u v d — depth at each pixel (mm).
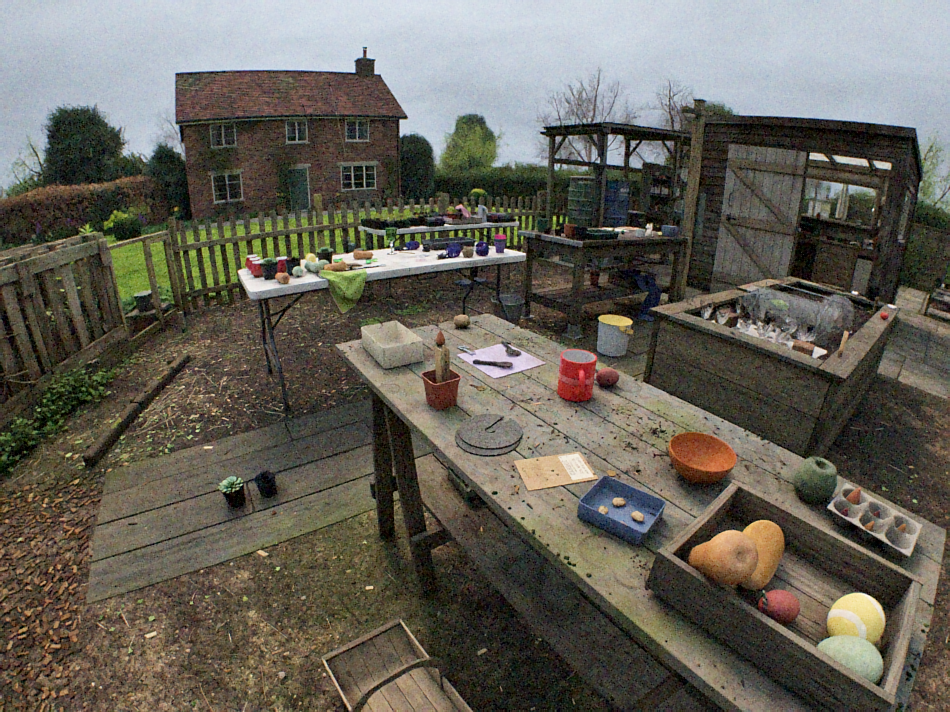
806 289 3332
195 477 1811
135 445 1990
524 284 3970
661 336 2229
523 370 1104
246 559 1418
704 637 426
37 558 1217
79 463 1797
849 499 582
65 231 12720
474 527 1241
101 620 1056
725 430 843
